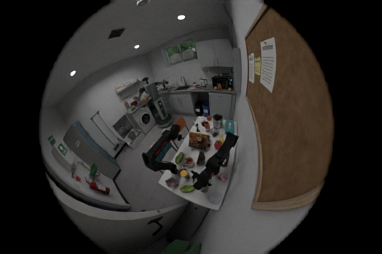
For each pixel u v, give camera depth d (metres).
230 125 0.871
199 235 0.268
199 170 0.674
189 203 0.909
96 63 0.481
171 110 2.782
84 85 0.572
